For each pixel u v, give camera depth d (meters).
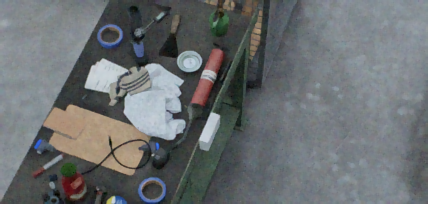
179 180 3.270
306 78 4.473
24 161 3.299
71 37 4.572
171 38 3.561
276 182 4.197
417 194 4.176
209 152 4.057
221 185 4.186
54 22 4.615
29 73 4.466
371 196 4.168
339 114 4.376
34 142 3.338
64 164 3.069
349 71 4.496
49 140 3.342
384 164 4.249
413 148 4.292
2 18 4.623
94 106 3.415
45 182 3.260
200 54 3.534
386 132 4.332
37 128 4.318
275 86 4.448
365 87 4.452
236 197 4.157
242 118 4.292
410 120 4.365
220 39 3.569
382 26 4.629
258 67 4.141
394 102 4.413
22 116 4.348
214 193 4.165
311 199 4.157
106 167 3.292
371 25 4.632
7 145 4.272
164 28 3.591
